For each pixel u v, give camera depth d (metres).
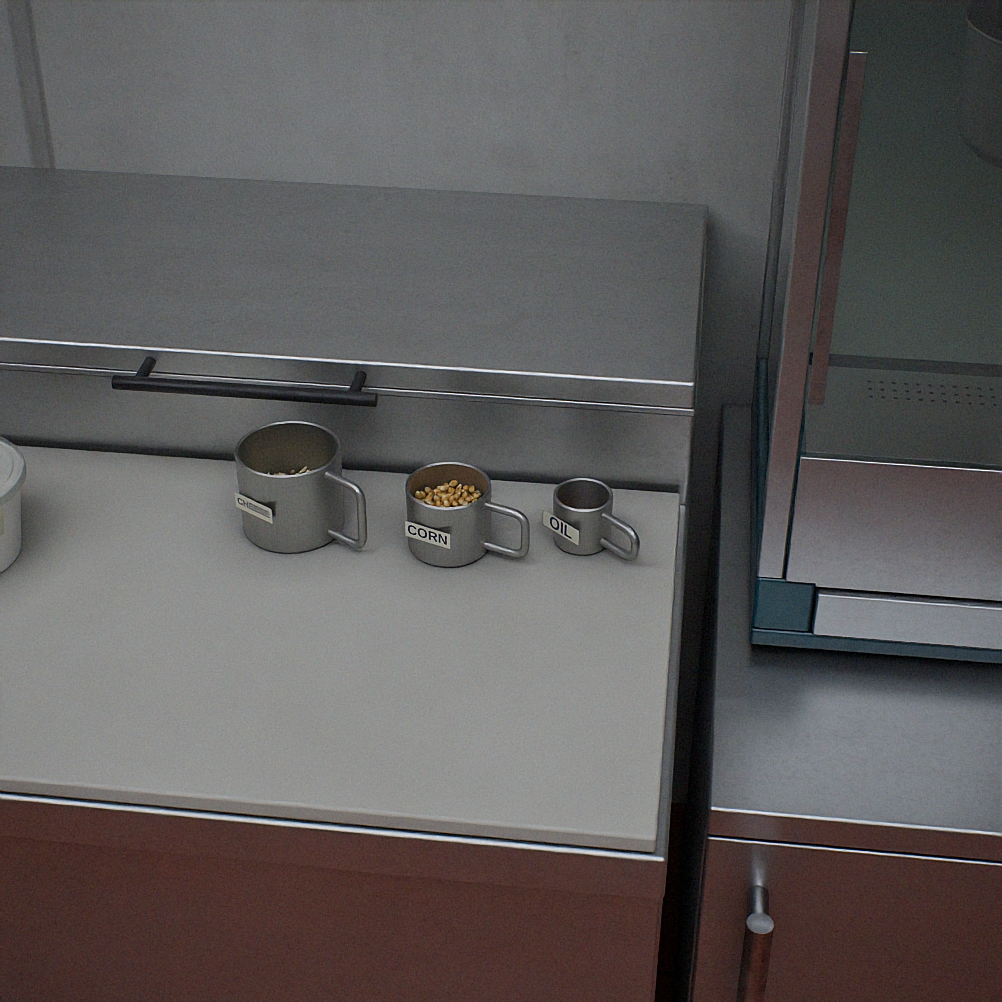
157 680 1.210
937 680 1.430
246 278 1.510
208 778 1.127
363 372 1.389
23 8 1.675
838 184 1.199
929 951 1.363
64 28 1.682
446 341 1.415
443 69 1.657
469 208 1.638
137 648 1.240
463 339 1.418
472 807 1.105
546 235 1.588
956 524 1.348
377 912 1.182
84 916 1.223
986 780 1.329
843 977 1.393
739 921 1.371
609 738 1.162
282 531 1.325
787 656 1.456
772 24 1.592
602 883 1.106
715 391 1.822
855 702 1.406
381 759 1.143
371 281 1.507
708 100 1.642
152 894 1.201
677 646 1.270
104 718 1.176
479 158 1.705
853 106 1.166
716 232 1.718
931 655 1.431
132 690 1.201
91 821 1.134
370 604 1.286
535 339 1.418
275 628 1.261
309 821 1.115
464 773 1.132
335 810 1.105
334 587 1.303
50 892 1.213
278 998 1.248
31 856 1.194
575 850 1.095
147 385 1.373
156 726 1.169
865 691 1.418
